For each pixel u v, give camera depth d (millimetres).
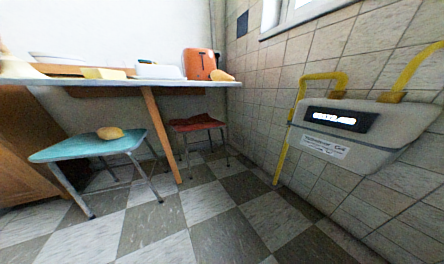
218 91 1095
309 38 473
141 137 593
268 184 828
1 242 515
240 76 890
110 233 548
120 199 714
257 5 618
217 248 498
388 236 440
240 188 794
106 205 677
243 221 599
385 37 329
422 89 306
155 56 802
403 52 313
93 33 653
